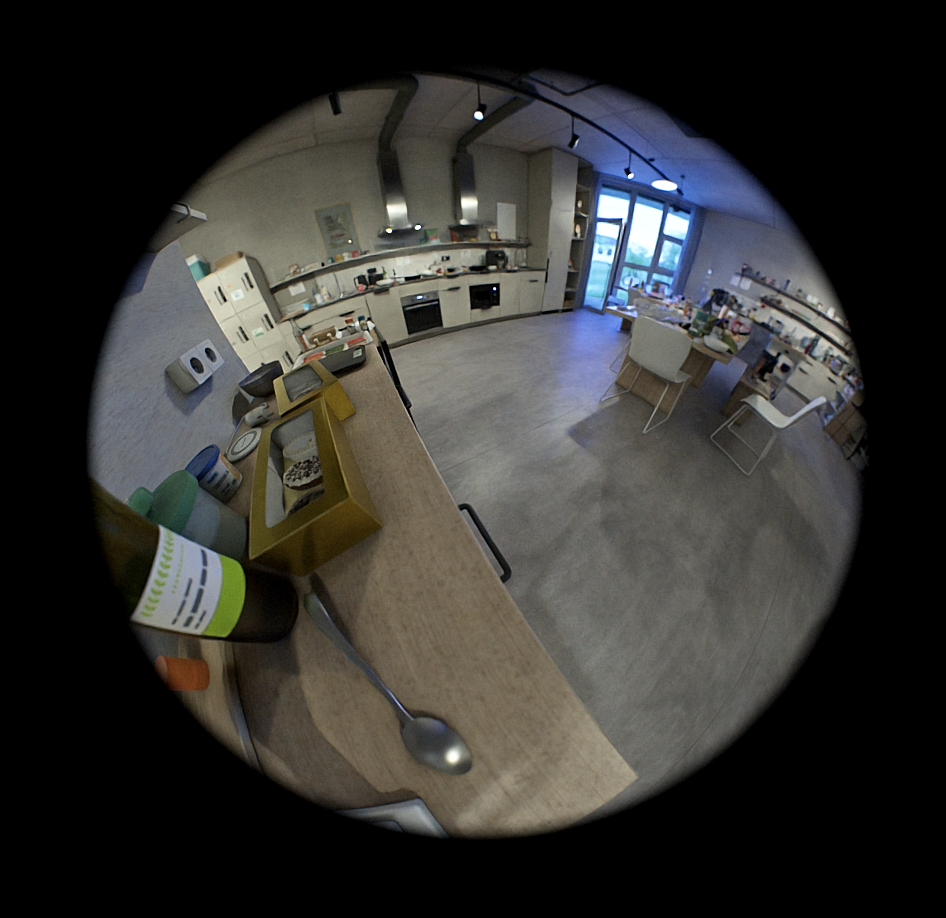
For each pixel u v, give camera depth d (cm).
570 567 90.3
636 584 80.2
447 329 317.2
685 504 103.3
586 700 51.7
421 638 14.1
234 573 10.1
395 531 20.7
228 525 20.5
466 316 310.6
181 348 22.1
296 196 125.1
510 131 126.3
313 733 7.5
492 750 8.0
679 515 99.5
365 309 233.4
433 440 153.4
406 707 10.3
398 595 16.5
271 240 145.6
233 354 41.2
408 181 172.2
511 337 291.1
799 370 174.2
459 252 276.9
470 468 134.3
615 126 80.6
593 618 73.8
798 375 179.1
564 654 65.8
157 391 16.4
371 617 15.1
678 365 103.9
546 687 11.1
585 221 265.2
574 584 84.9
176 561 5.9
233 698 6.9
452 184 195.2
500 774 6.6
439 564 18.3
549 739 8.2
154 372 15.7
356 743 7.7
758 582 61.6
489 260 288.0
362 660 12.1
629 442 140.9
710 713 30.8
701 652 51.6
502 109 78.9
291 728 7.2
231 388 38.7
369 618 15.0
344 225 180.2
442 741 8.1
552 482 123.4
